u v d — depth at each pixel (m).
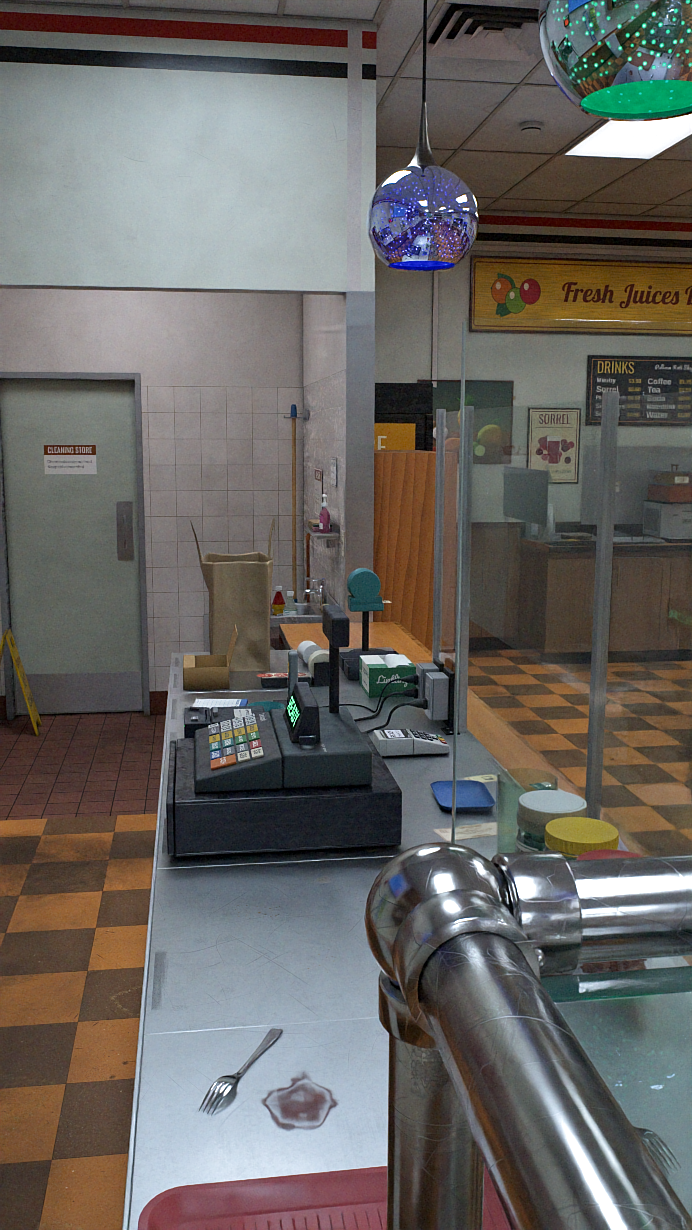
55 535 6.310
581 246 8.092
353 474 4.618
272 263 4.424
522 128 5.731
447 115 5.595
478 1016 0.254
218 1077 1.279
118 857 4.303
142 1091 1.251
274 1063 1.309
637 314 8.230
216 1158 1.135
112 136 4.252
